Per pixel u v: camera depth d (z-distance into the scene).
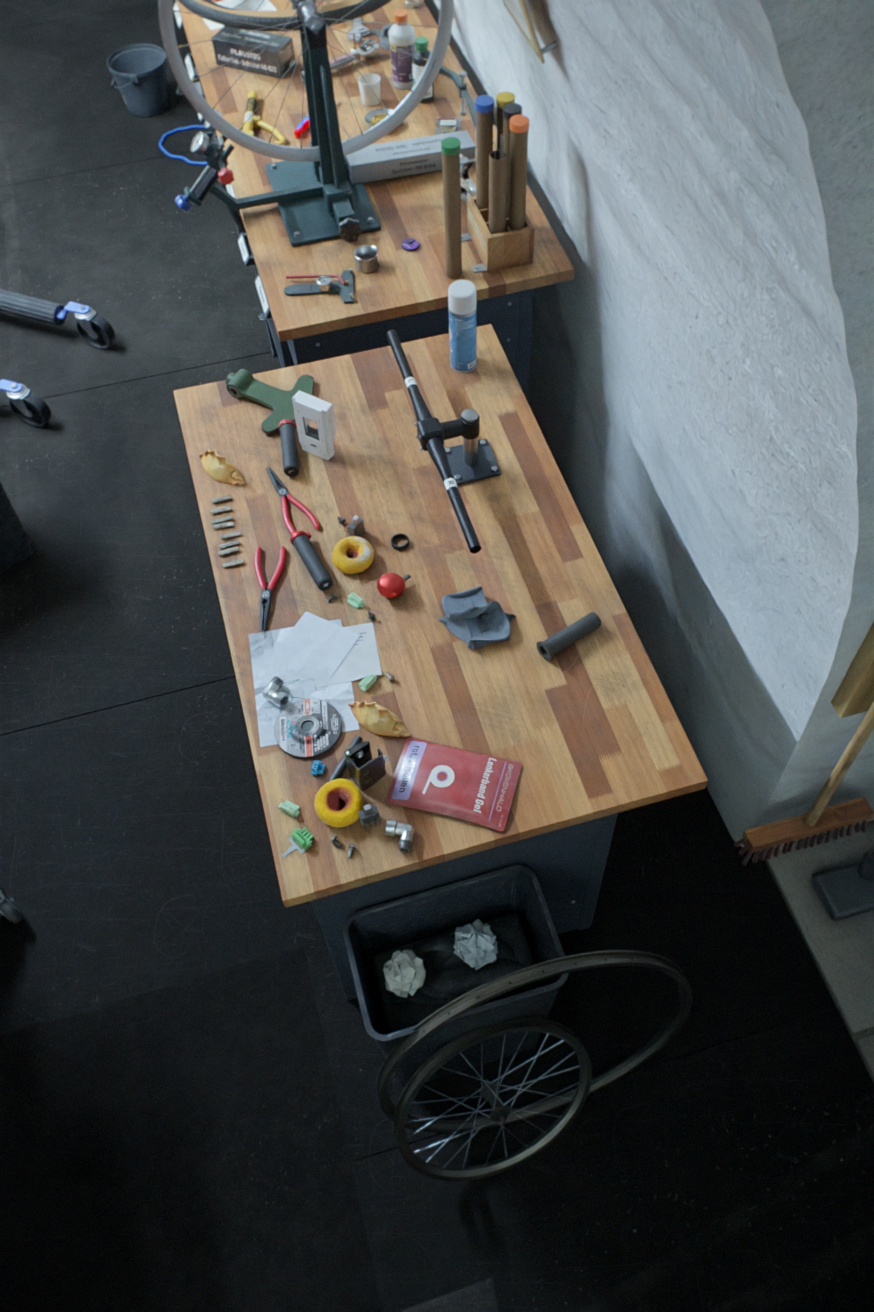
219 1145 2.234
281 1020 2.372
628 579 2.842
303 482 2.137
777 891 2.516
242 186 2.693
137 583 3.066
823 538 1.719
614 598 1.959
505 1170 2.193
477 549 1.906
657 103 1.586
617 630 1.919
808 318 1.339
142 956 2.463
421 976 1.964
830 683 1.922
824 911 2.488
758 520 1.958
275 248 2.553
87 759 2.751
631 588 2.837
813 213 1.076
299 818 1.727
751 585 2.120
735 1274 2.089
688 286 1.889
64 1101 2.289
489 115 2.298
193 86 2.355
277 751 1.796
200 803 2.674
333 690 1.860
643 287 2.170
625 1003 2.380
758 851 2.293
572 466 3.095
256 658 1.901
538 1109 2.248
